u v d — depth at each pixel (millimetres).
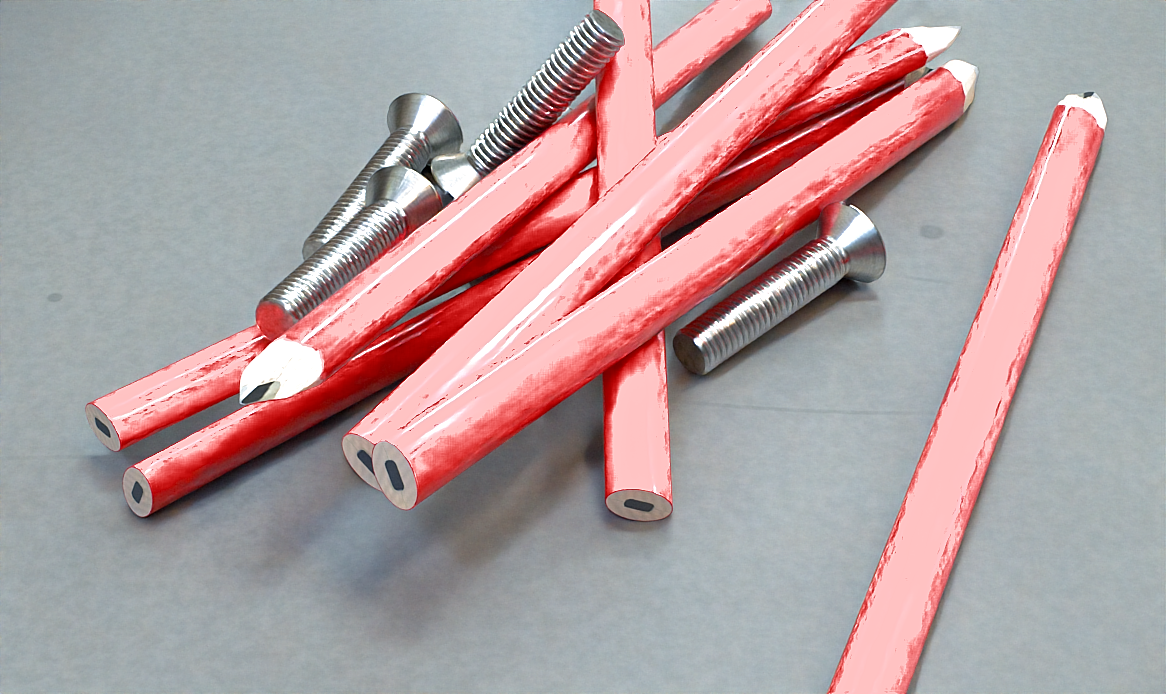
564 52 439
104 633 373
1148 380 422
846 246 433
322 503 396
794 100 451
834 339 430
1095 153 468
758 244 425
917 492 388
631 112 439
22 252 446
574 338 387
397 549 388
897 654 362
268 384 367
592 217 409
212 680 366
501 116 447
